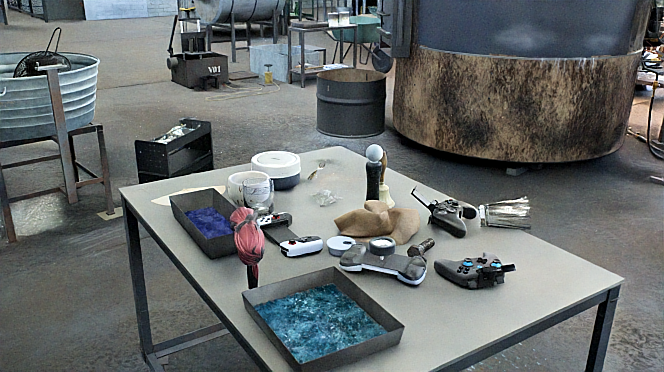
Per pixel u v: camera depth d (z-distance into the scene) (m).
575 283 1.314
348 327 1.143
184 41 6.501
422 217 1.634
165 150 3.344
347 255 1.343
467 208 1.596
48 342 2.231
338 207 1.692
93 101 3.146
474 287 1.278
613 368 2.121
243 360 2.144
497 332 1.142
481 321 1.176
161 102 5.748
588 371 1.461
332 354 1.017
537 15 3.510
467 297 1.257
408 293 1.270
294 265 1.378
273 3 7.878
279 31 10.402
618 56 3.706
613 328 2.348
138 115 5.290
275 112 5.432
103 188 3.671
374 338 1.057
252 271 1.256
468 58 3.752
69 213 3.320
